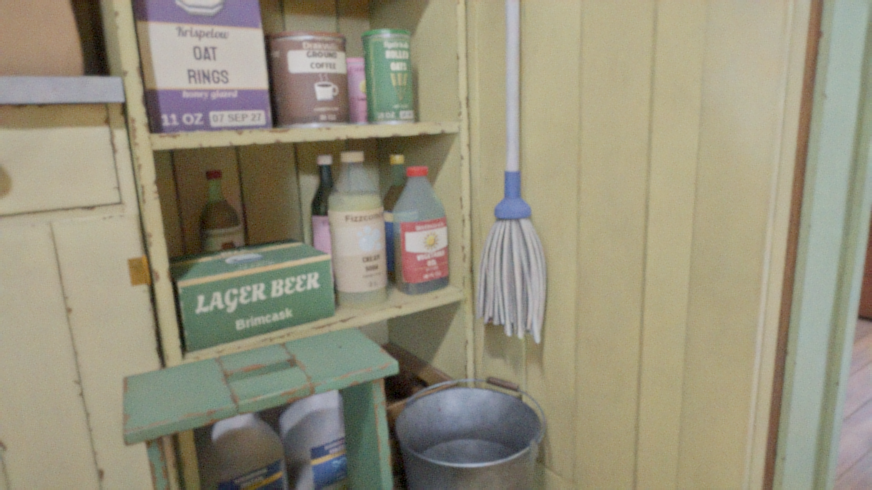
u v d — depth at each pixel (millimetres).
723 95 716
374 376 811
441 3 1135
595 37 888
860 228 800
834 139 732
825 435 876
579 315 1007
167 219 1193
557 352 1068
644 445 932
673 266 836
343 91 1074
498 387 1238
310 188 1365
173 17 877
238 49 942
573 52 928
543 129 1010
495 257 1039
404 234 1157
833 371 853
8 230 754
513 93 989
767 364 755
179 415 695
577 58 923
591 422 1023
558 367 1072
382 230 1124
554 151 996
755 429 771
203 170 1219
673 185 816
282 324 1023
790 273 748
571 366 1043
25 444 803
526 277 1006
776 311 743
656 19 805
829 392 862
